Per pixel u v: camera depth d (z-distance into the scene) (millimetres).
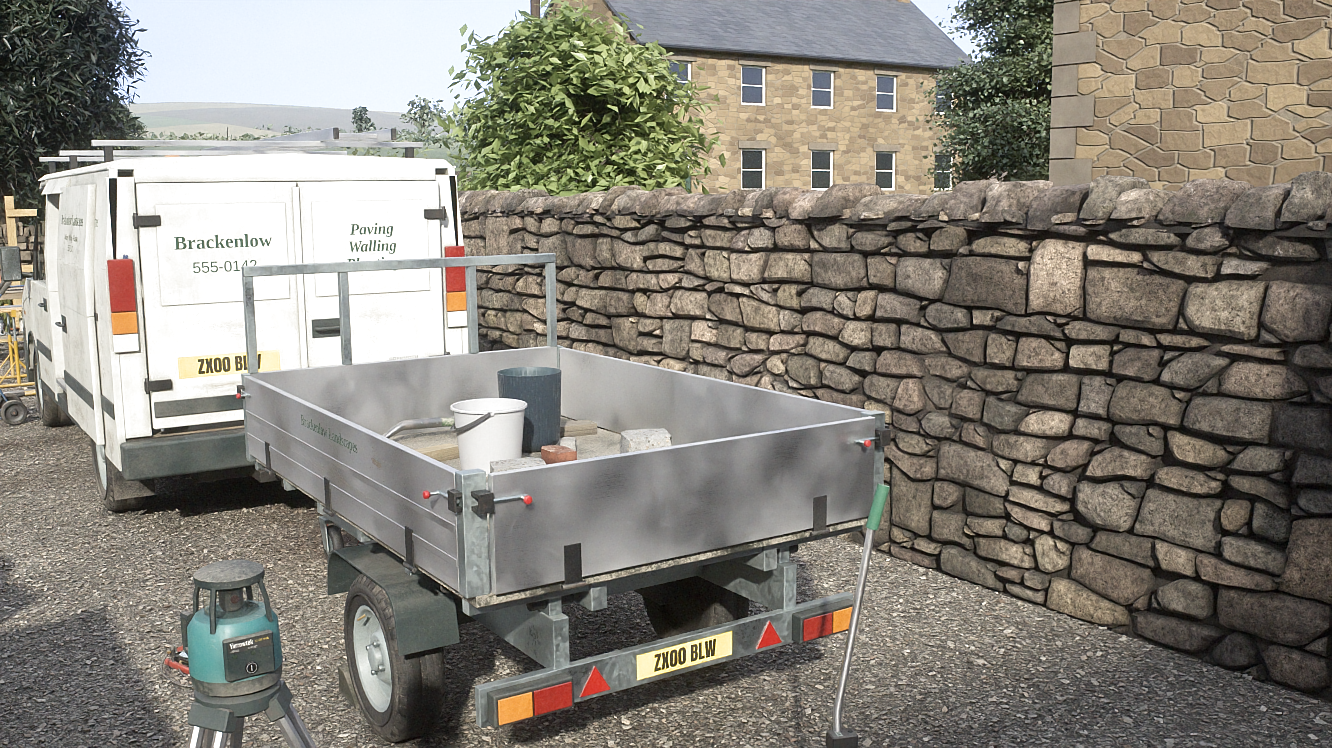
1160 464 4546
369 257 6410
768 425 4156
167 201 5802
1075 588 4857
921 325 5461
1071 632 4681
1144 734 3783
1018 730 3832
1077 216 4710
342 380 4850
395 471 3299
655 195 7256
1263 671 4225
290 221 6154
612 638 4696
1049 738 3774
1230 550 4237
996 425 5115
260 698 1904
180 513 6579
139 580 5435
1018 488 5058
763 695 4143
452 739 3822
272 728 3901
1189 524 4406
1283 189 4052
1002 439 5119
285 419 4174
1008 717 3934
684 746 3766
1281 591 4159
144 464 5845
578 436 4961
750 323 6485
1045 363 4882
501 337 9164
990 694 4119
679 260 7084
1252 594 4206
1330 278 3916
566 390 5355
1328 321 3888
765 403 4158
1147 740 3730
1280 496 4070
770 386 6422
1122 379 4651
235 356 6082
